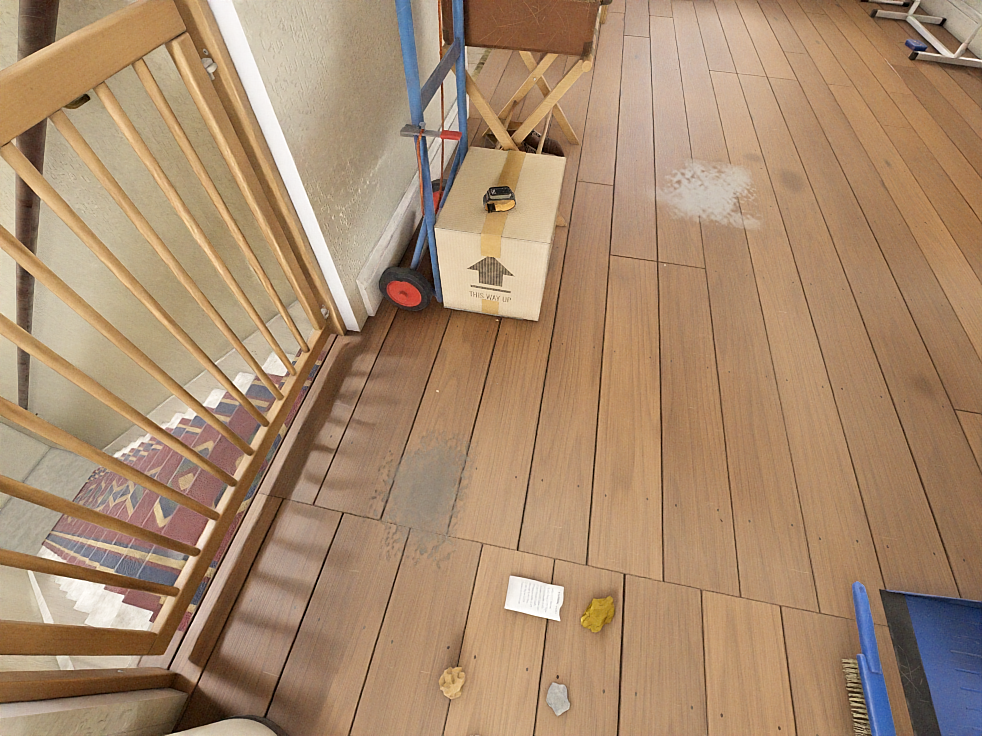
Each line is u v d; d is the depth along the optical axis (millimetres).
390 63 1075
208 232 1012
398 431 1017
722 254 1375
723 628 790
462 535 884
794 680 743
